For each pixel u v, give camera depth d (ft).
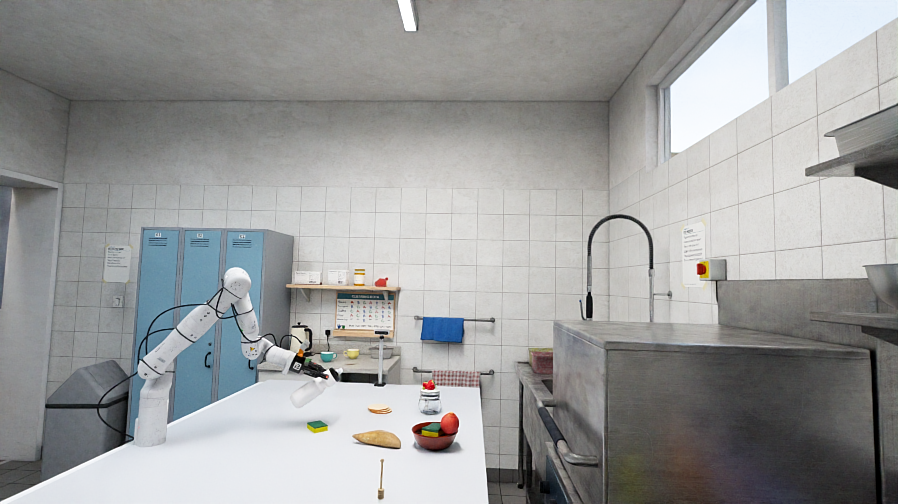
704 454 3.418
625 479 3.437
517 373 10.012
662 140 8.546
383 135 11.367
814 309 3.999
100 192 11.688
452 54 9.028
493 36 8.334
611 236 10.688
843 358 3.411
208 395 9.602
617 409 3.477
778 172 4.906
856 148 2.892
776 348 3.445
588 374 3.932
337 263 11.200
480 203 11.104
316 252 11.250
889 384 3.347
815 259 4.353
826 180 4.239
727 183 5.881
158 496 4.048
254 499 4.037
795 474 3.371
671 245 7.483
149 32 8.493
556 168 11.059
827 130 4.240
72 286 11.550
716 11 6.386
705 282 6.364
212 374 9.632
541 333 10.797
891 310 3.383
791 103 4.728
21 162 10.663
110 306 11.454
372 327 10.990
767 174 5.088
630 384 3.484
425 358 10.911
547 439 6.229
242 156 11.539
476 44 8.628
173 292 9.807
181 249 9.866
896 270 2.617
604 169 10.991
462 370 10.841
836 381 3.401
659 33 8.100
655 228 8.147
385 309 11.003
